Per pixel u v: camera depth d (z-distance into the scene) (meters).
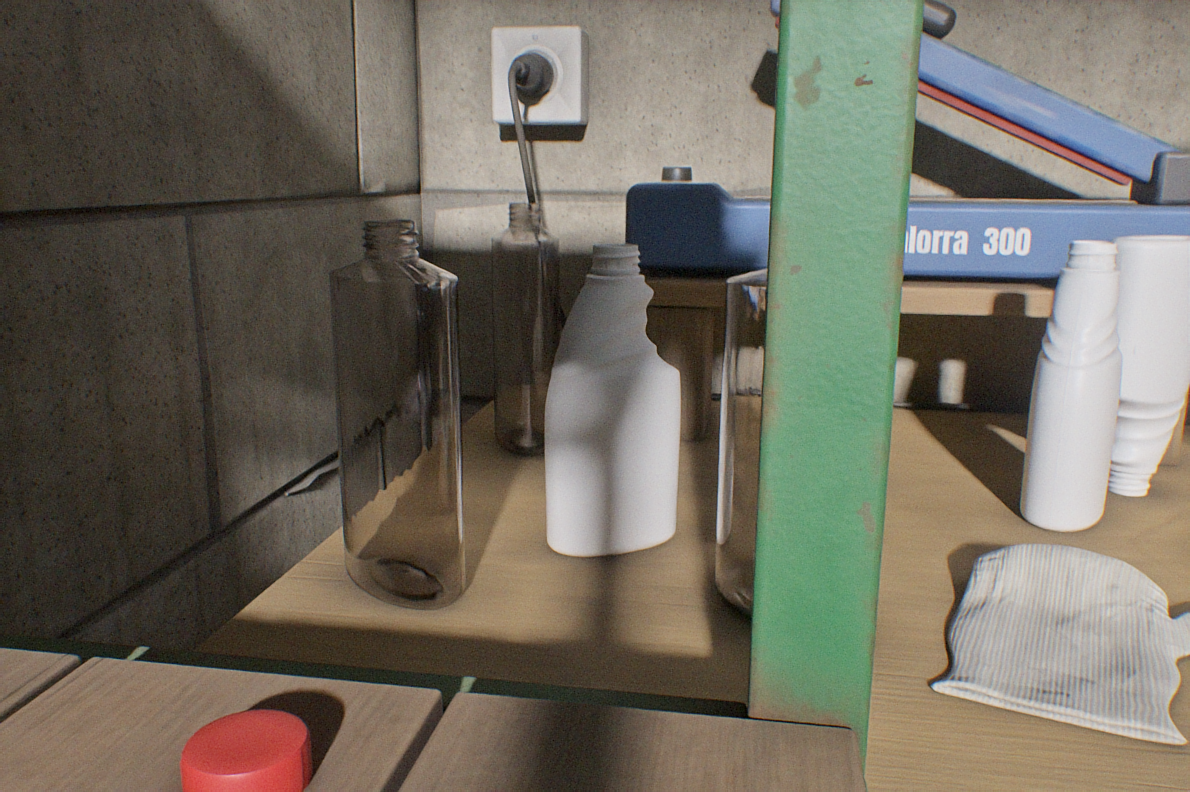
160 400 0.567
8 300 0.448
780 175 0.252
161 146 0.557
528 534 0.590
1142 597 0.468
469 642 0.455
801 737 0.274
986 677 0.415
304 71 0.725
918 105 0.882
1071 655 0.434
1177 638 0.450
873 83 0.243
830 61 0.244
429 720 0.288
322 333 0.771
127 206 0.530
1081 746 0.376
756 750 0.268
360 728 0.277
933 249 0.750
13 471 0.456
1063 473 0.589
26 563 0.466
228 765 0.239
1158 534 0.598
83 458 0.503
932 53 0.743
